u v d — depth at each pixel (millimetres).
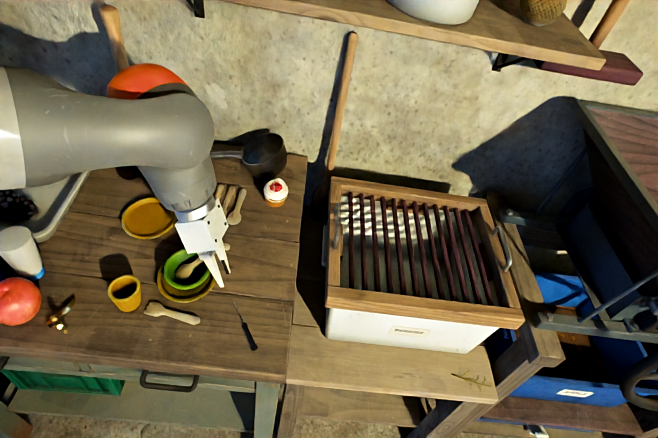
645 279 802
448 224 1078
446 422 1201
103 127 472
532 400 1290
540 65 879
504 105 1076
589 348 1402
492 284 1013
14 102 431
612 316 972
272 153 1150
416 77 1031
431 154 1202
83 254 873
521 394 1263
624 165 827
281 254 956
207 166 619
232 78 1054
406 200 1118
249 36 974
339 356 1023
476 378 1041
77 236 900
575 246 1129
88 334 763
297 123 1144
